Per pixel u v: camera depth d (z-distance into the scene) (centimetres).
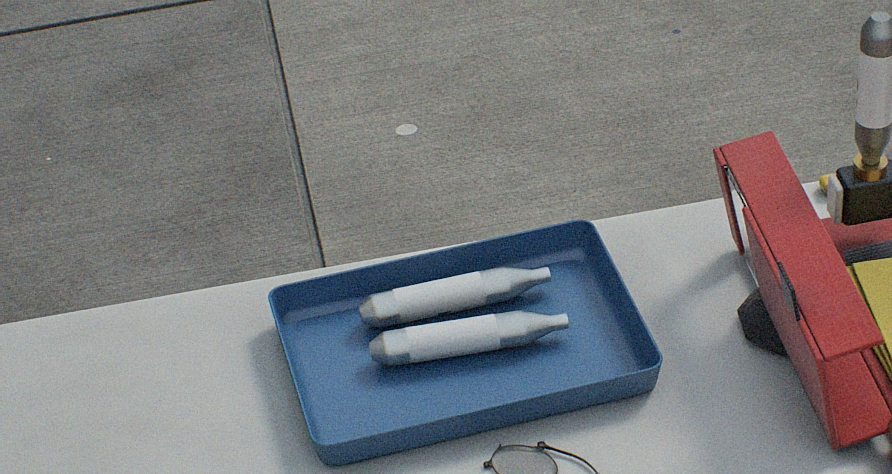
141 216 266.9
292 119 284.3
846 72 286.7
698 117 279.4
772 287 130.4
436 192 268.4
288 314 139.9
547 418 131.8
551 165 272.1
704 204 148.7
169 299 142.5
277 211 266.6
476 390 133.8
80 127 283.8
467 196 267.5
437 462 129.0
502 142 276.6
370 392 134.0
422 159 274.3
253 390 134.8
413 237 261.2
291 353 136.6
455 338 134.6
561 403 130.7
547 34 297.2
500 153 274.7
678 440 129.7
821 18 297.9
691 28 297.0
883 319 134.6
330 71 292.0
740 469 127.5
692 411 131.7
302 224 264.2
